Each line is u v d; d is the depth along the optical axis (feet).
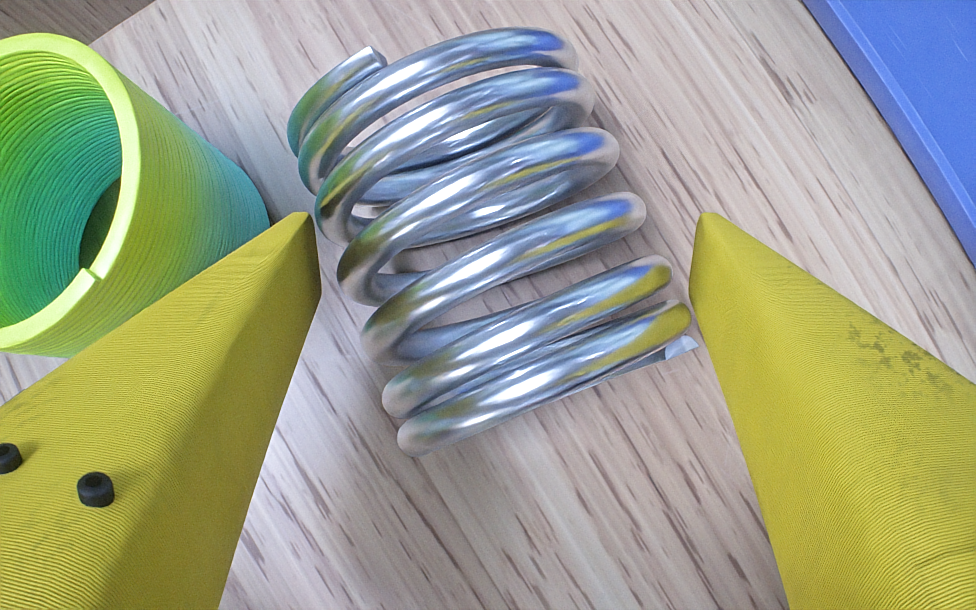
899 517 0.202
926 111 0.534
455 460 0.522
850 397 0.253
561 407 0.525
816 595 0.237
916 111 0.507
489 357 0.358
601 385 0.526
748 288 0.337
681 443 0.520
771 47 0.555
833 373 0.268
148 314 0.309
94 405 0.247
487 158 0.368
